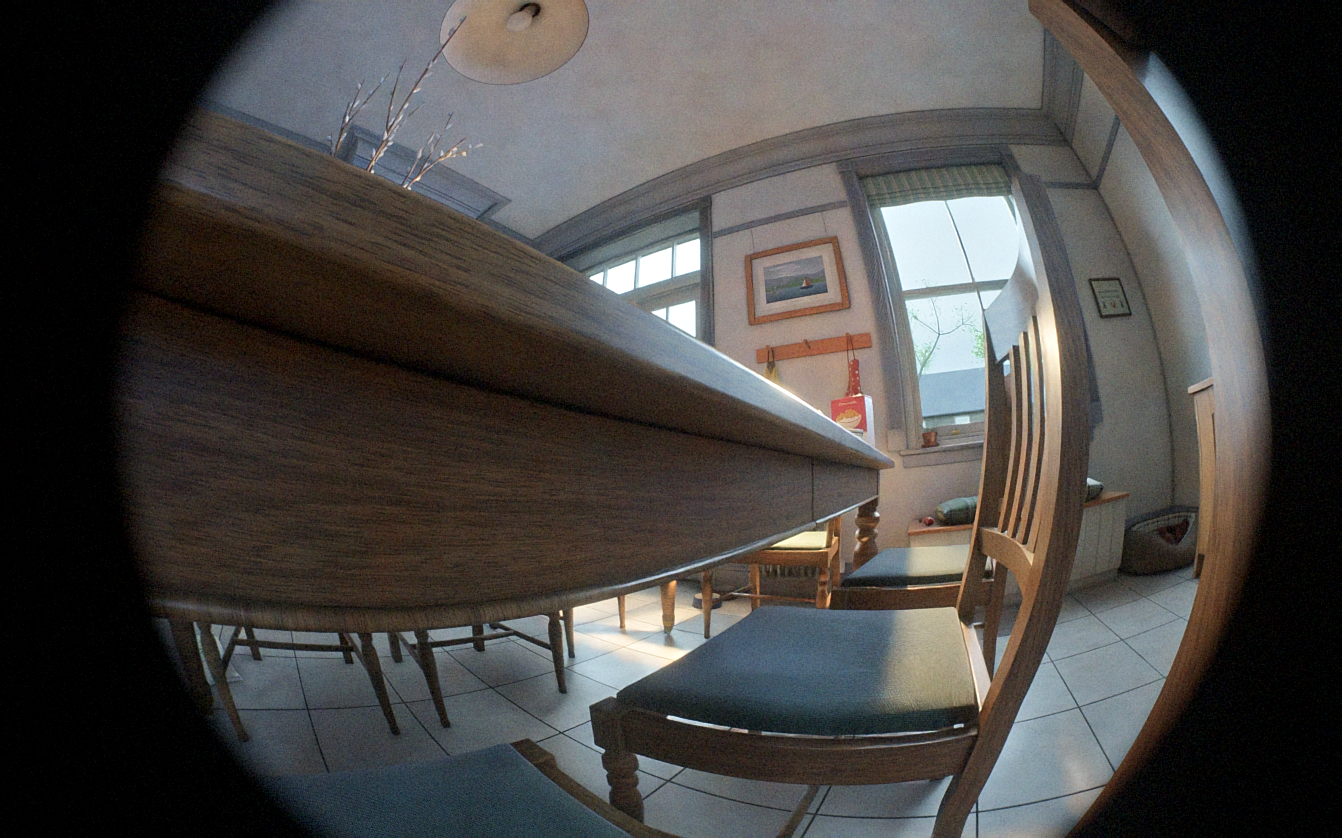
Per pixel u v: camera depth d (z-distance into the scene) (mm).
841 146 2498
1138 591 624
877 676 323
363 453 101
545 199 3293
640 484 232
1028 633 185
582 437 197
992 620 595
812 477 550
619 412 212
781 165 2756
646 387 159
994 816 184
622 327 129
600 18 1429
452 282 77
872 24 1316
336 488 89
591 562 190
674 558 251
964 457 1850
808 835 324
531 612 146
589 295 117
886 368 2179
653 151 2791
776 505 414
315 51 708
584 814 133
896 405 2111
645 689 357
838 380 2340
